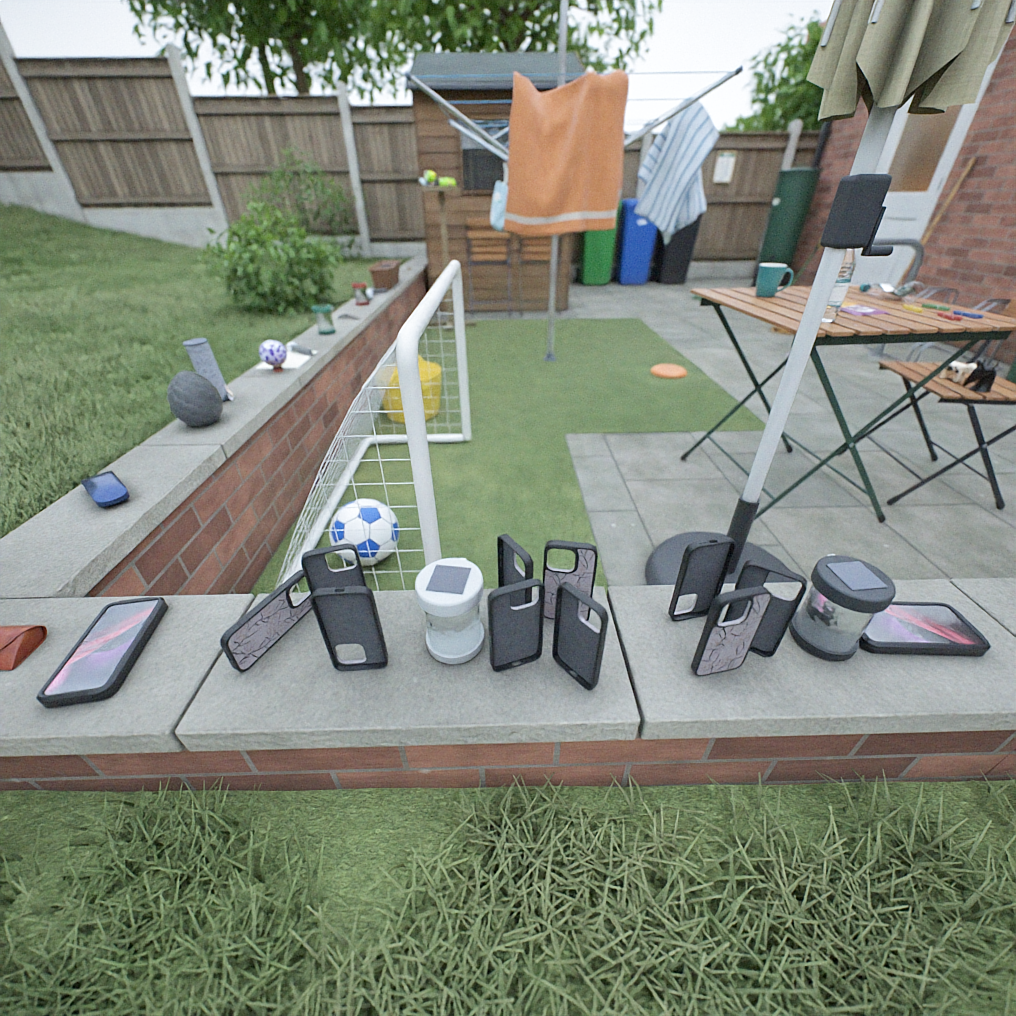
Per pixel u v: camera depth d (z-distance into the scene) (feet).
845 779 2.385
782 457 6.912
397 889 1.982
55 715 1.920
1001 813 2.302
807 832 2.222
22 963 1.669
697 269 22.055
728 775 2.332
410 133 19.058
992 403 5.069
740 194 20.485
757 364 10.791
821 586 1.997
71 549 2.841
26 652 2.166
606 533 5.370
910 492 5.694
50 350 7.689
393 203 20.395
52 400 5.945
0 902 1.904
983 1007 1.743
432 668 2.100
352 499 6.031
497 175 19.352
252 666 2.116
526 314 15.687
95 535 2.959
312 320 10.197
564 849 2.129
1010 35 10.494
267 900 1.939
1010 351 10.615
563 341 12.678
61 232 18.302
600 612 1.729
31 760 2.101
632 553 5.064
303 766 2.186
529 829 2.192
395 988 1.681
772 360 11.041
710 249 21.710
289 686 2.027
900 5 2.225
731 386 9.531
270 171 19.541
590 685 2.007
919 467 6.642
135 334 8.885
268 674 2.079
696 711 1.914
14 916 1.870
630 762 2.235
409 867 2.048
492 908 1.836
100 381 6.909
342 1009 1.611
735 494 6.057
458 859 2.083
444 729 1.886
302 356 6.352
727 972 1.704
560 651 2.106
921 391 9.202
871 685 2.010
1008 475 6.414
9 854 1.972
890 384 9.578
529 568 2.003
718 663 2.020
